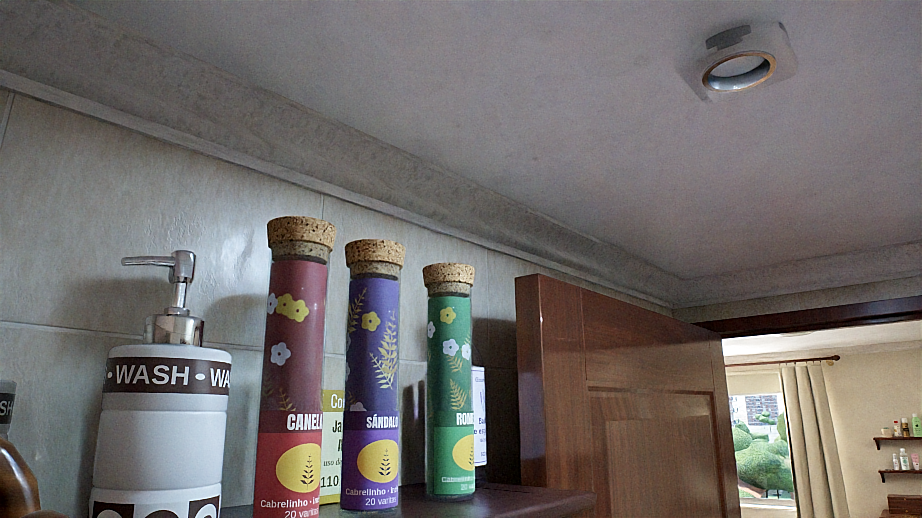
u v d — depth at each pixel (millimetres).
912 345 4405
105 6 414
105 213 457
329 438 523
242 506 492
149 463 311
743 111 579
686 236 1005
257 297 550
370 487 442
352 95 547
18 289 400
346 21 441
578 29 453
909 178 748
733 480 1185
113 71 455
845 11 425
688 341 1102
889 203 844
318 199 630
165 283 485
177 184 509
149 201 487
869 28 444
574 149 666
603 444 756
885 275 1102
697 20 441
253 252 556
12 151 412
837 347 4738
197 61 482
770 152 673
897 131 617
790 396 4762
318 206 628
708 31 453
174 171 509
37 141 426
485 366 799
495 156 683
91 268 441
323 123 586
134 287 464
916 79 514
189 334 356
